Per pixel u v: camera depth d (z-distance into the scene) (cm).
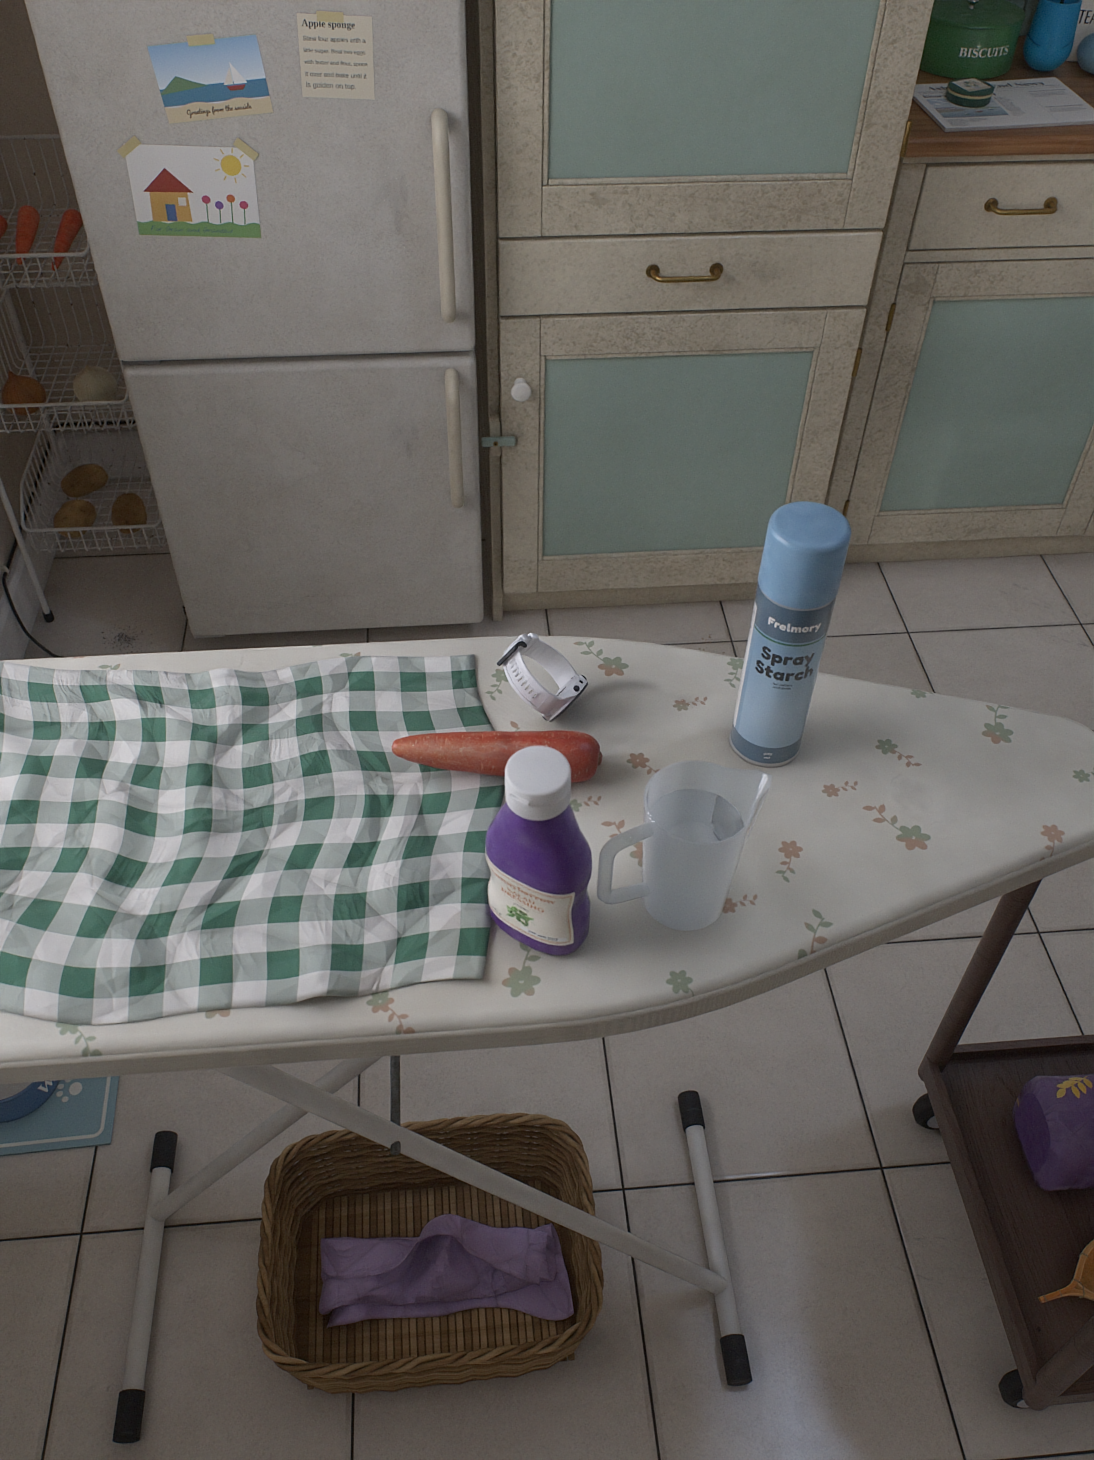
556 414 207.5
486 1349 136.0
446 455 204.7
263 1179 163.7
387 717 98.4
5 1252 156.6
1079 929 193.8
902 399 223.4
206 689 99.8
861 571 254.7
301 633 238.8
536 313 193.0
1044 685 231.9
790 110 174.8
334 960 81.8
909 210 197.6
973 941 191.7
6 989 80.5
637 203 181.8
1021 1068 162.9
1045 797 93.7
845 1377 148.0
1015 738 98.0
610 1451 142.2
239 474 203.8
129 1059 78.5
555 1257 155.8
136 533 259.7
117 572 250.7
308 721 97.9
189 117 162.8
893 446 231.1
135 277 178.0
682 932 84.7
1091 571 255.9
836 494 237.8
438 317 186.7
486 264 188.8
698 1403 145.8
